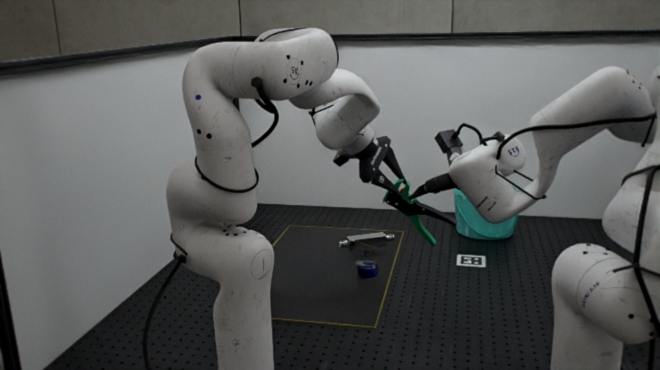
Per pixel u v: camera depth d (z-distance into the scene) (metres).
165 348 1.243
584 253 0.865
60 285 1.220
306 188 2.123
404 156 2.018
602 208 1.927
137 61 1.473
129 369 1.172
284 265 1.632
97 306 1.349
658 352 1.187
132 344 1.261
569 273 0.864
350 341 1.253
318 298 1.439
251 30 2.362
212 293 1.483
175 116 1.677
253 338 0.993
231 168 0.907
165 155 1.629
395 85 1.961
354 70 1.976
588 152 1.890
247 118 2.100
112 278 1.403
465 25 2.190
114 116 1.385
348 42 1.955
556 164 1.029
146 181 1.537
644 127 0.988
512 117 1.910
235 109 0.922
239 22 2.364
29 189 1.122
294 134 2.079
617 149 1.869
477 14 2.171
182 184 0.960
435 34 1.872
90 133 1.299
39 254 1.156
